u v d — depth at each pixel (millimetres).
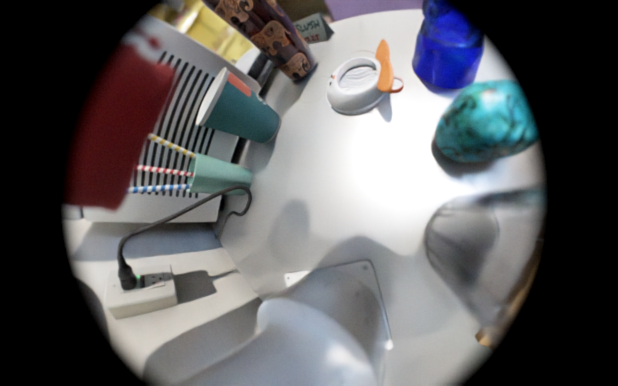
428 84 91
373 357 53
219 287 229
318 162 170
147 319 89
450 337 57
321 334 69
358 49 139
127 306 70
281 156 208
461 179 79
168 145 129
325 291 99
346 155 149
